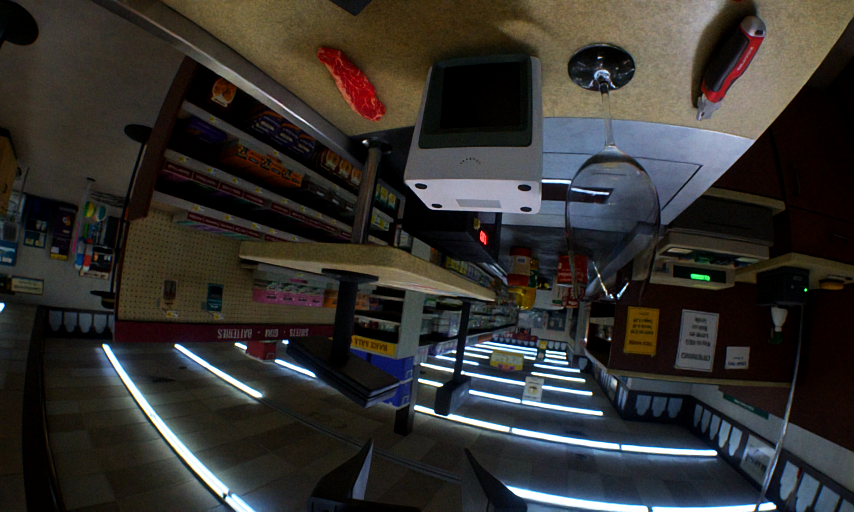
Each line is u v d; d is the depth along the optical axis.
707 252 0.704
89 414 2.755
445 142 0.243
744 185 0.606
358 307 2.488
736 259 0.682
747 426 3.450
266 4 0.190
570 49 0.219
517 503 0.142
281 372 8.109
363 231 0.464
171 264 1.212
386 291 4.815
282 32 0.230
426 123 0.254
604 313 1.952
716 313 0.988
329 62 0.271
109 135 1.757
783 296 0.572
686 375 1.020
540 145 0.218
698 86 0.196
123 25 0.704
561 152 0.416
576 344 14.345
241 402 5.399
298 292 1.848
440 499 3.507
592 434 6.028
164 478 2.429
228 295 1.553
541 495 3.521
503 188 0.235
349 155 0.475
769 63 0.118
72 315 5.097
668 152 0.327
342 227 2.066
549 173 0.490
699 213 0.676
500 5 0.188
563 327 22.724
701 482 3.308
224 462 3.261
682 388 6.406
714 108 0.204
